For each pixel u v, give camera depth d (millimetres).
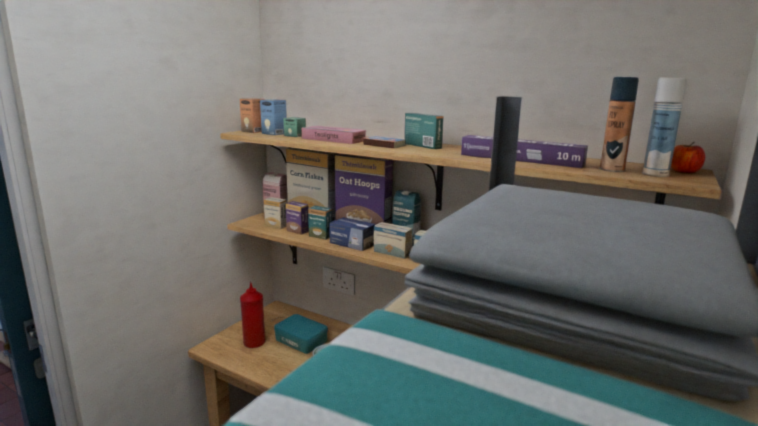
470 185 1491
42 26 1158
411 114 1431
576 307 450
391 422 309
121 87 1352
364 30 1553
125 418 1526
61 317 1311
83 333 1365
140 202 1458
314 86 1704
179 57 1497
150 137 1453
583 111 1279
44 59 1173
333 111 1687
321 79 1682
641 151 1231
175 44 1477
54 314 1316
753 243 681
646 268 430
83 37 1243
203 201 1665
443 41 1428
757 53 1007
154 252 1527
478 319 476
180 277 1629
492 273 467
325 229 1585
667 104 1028
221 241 1764
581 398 338
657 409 330
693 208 1201
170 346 1637
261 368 1582
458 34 1401
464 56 1407
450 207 1543
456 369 369
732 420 323
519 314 452
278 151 1861
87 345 1381
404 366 372
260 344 1704
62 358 1353
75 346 1350
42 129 1194
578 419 316
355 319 1860
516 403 331
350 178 1599
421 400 331
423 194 1582
